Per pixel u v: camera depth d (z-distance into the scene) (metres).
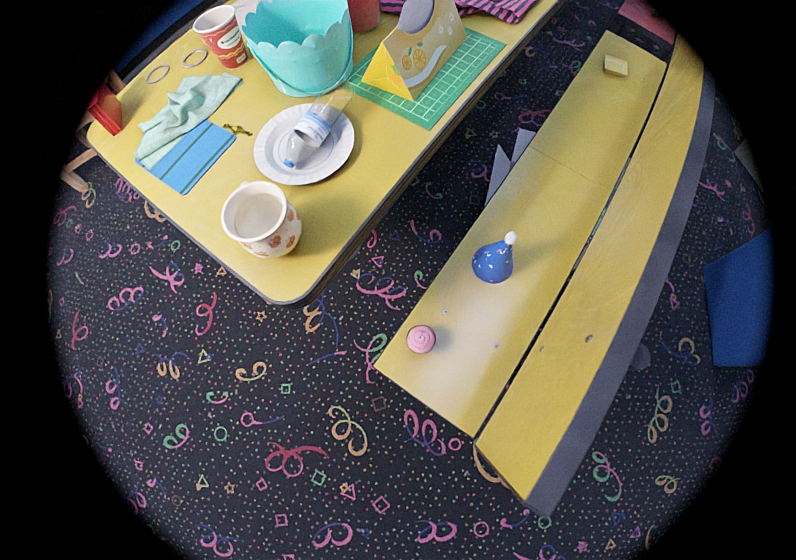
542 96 1.523
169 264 1.283
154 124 0.571
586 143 0.893
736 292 1.024
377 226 1.317
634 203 0.518
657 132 0.612
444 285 0.770
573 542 0.952
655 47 1.678
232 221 0.417
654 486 0.994
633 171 0.638
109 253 1.307
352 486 1.029
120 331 1.197
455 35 0.603
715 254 1.257
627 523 0.959
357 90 0.586
